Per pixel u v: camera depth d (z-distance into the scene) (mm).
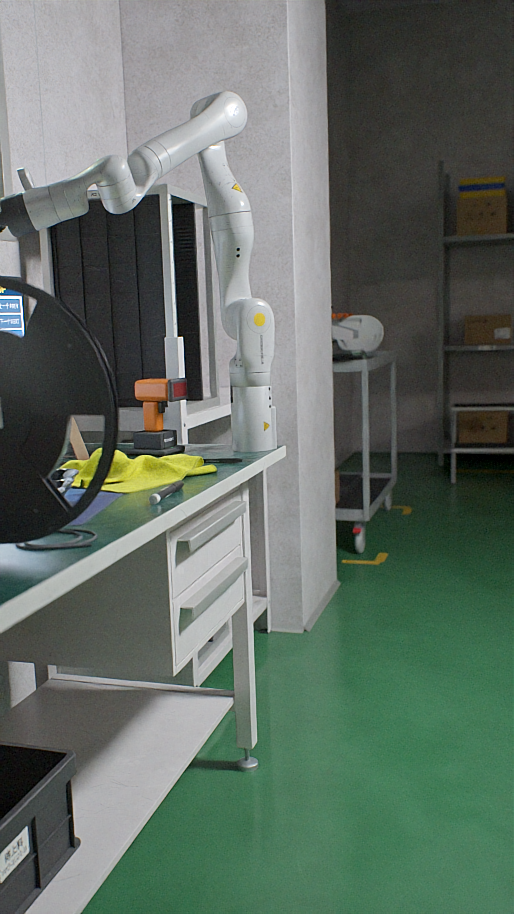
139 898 1570
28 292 1016
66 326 1008
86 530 1196
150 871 1647
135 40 2734
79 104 2494
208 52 2673
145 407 1883
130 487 1499
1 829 1195
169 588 1512
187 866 1658
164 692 2018
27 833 1275
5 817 1220
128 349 2179
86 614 1568
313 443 2986
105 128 2652
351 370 3691
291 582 2872
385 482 4513
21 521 1068
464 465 5942
